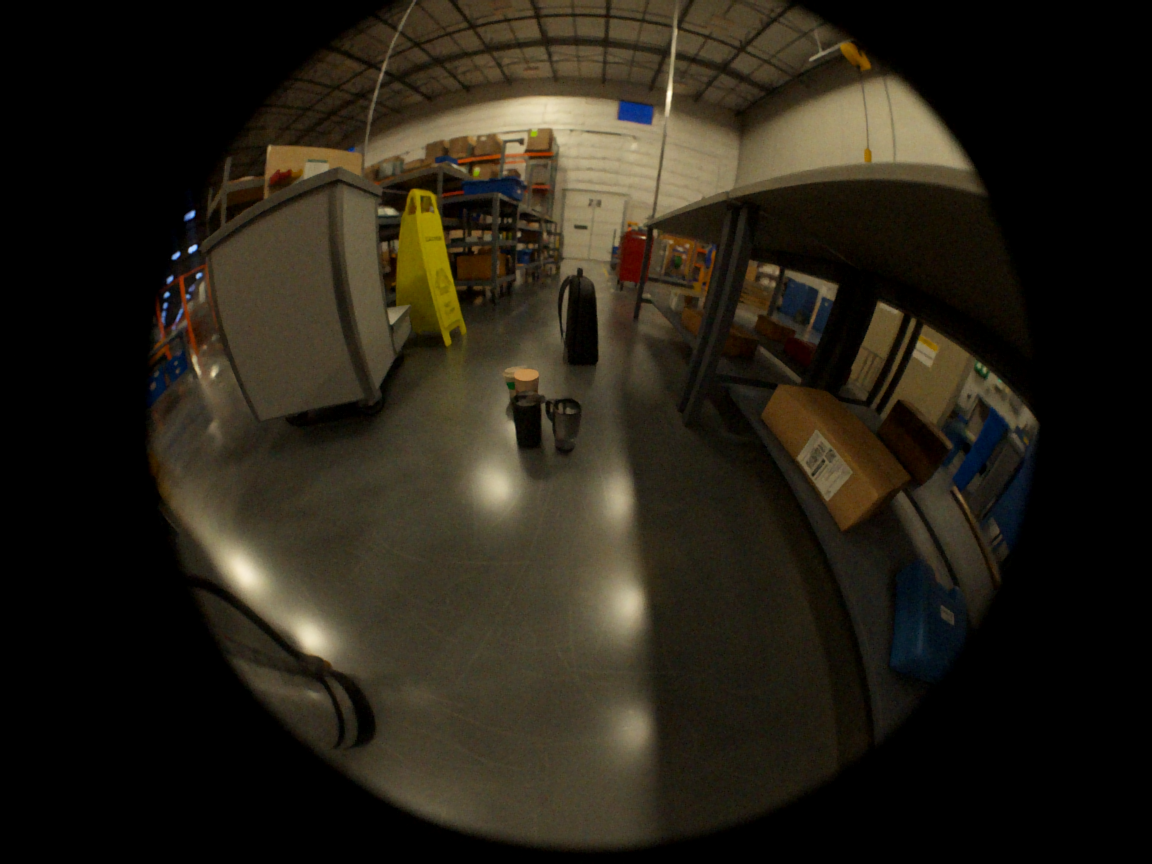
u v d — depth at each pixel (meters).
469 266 2.066
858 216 0.248
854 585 0.247
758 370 1.055
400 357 1.107
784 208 0.438
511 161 7.550
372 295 0.643
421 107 5.049
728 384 0.877
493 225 1.777
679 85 4.262
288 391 0.466
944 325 0.251
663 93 5.610
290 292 0.347
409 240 1.010
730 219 0.612
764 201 0.453
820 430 0.471
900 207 0.121
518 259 3.031
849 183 0.171
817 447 0.475
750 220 0.532
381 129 5.178
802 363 1.280
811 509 0.418
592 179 8.489
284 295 0.337
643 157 7.801
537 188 8.065
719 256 0.708
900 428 0.589
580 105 6.235
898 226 0.168
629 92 5.713
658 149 7.496
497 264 2.211
